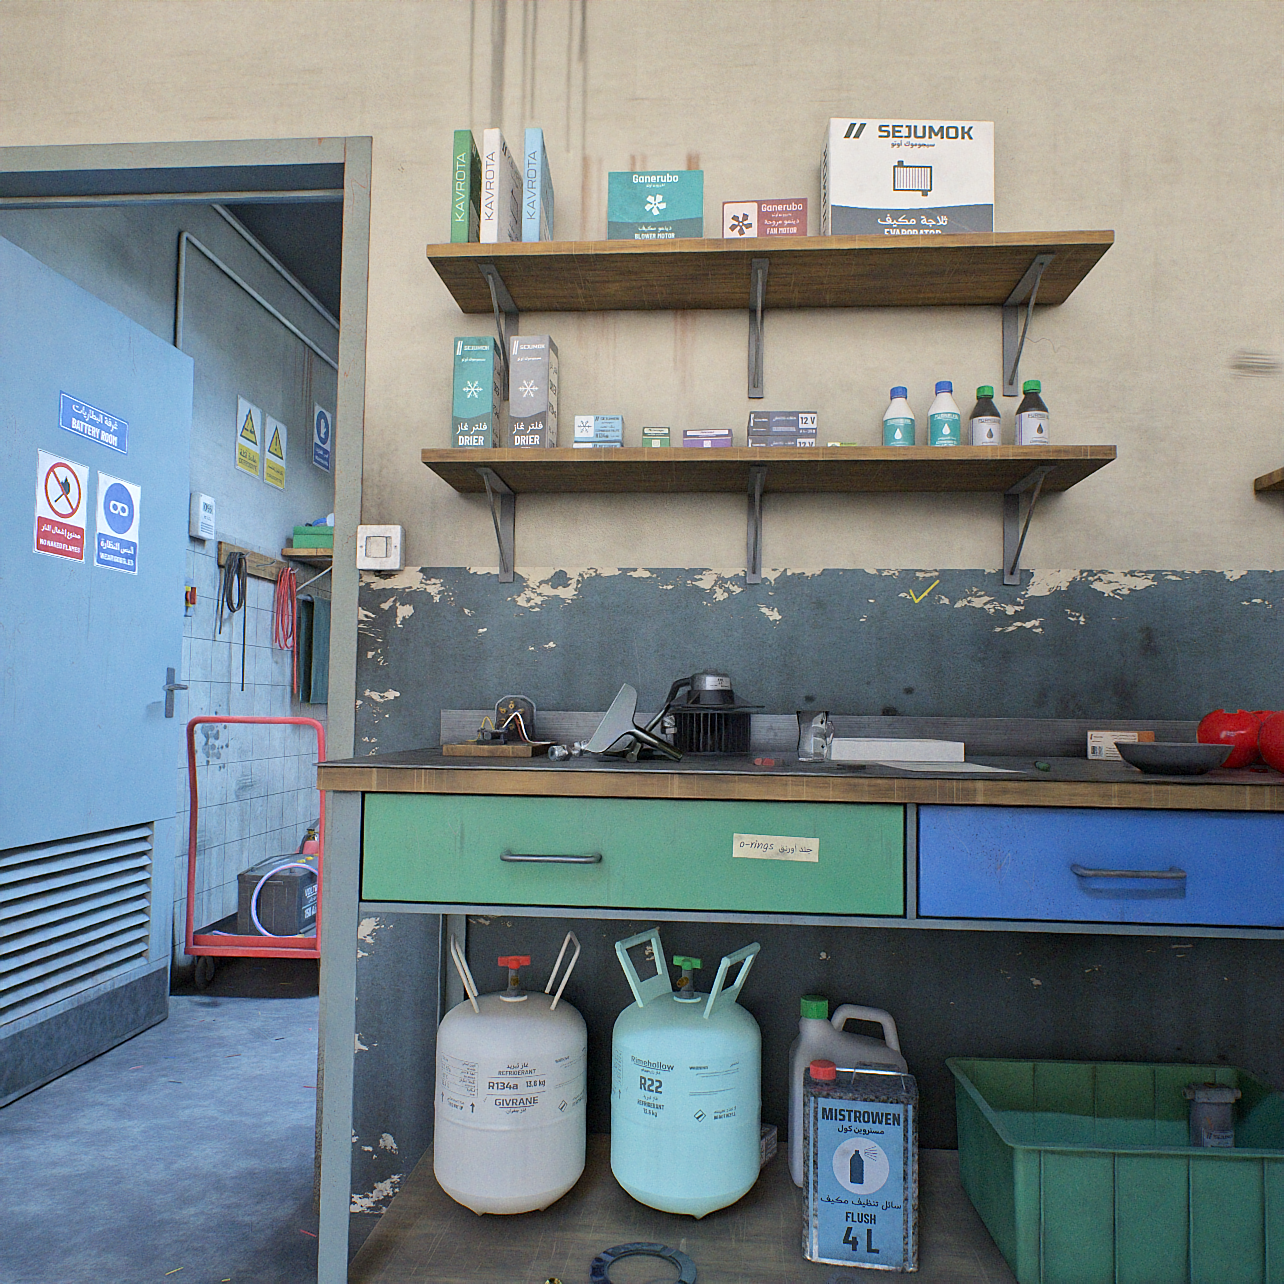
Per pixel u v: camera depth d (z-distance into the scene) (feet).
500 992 5.574
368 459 6.704
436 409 6.686
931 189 6.073
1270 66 6.392
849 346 6.500
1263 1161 4.597
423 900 4.483
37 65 7.037
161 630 10.167
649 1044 5.155
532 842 4.458
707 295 6.348
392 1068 6.476
